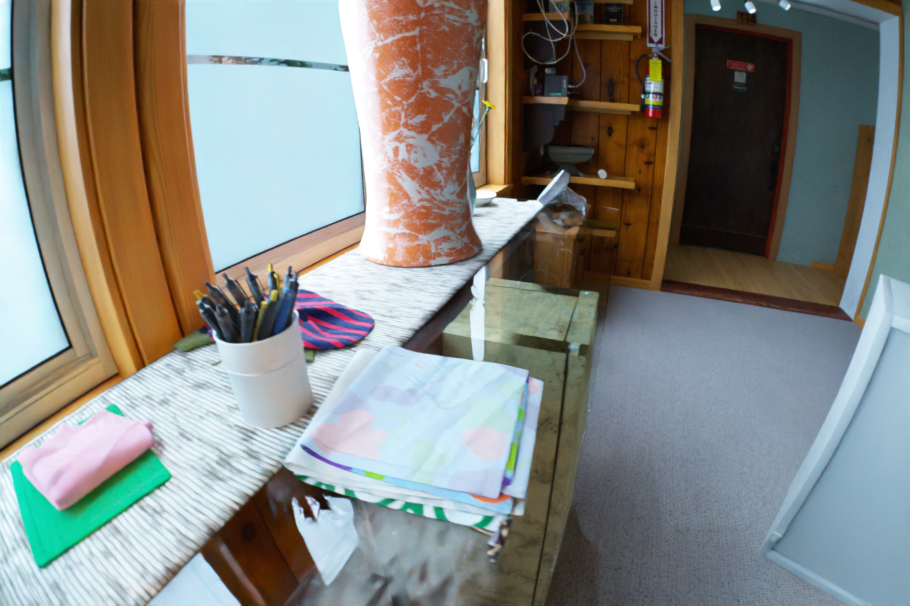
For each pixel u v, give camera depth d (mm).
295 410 356
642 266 2597
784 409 1423
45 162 346
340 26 893
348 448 310
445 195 726
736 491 1090
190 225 495
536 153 2549
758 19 2530
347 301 607
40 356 397
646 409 1519
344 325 531
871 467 613
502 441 321
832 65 2395
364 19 573
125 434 291
